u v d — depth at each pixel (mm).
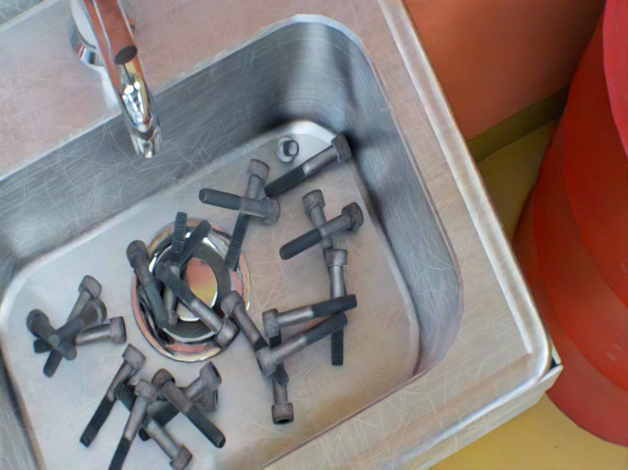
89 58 980
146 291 1046
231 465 1044
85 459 1044
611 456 1805
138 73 884
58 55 989
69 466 1042
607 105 1267
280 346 1034
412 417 930
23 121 977
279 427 1051
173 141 1048
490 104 1728
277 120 1102
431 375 937
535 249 1674
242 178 1098
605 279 1433
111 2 835
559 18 1601
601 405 1712
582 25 1661
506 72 1661
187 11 998
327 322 1042
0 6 973
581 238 1462
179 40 992
